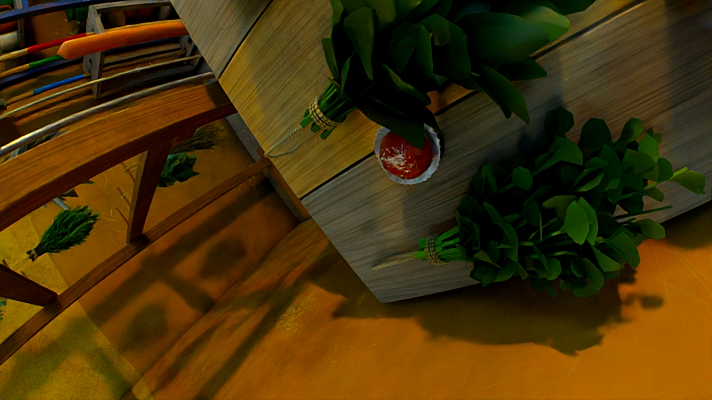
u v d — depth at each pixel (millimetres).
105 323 707
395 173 210
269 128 293
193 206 1028
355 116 246
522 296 241
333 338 371
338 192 294
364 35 122
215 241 1195
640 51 131
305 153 288
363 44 122
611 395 114
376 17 125
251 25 242
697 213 157
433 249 227
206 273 1104
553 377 153
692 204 151
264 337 500
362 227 304
